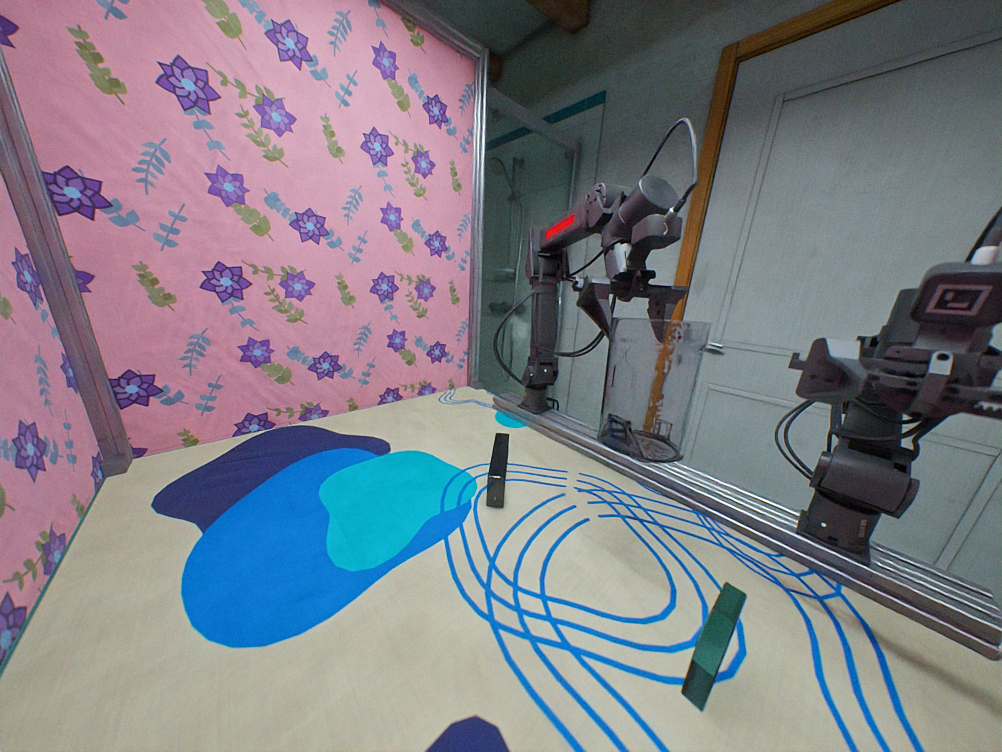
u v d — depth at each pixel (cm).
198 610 33.9
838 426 42.8
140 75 49.8
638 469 60.0
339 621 33.5
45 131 45.6
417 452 67.1
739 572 41.9
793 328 105.9
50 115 45.5
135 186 52.2
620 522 49.8
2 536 31.3
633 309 145.0
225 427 68.3
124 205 51.9
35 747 23.8
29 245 45.4
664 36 119.9
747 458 121.3
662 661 31.3
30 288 44.0
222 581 37.2
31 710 25.7
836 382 28.3
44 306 46.6
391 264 83.6
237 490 52.7
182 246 57.4
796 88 97.0
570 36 146.9
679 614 36.0
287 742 24.7
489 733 25.7
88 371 52.3
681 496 54.6
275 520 46.7
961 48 75.9
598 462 66.8
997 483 81.4
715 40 109.2
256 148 60.8
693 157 33.5
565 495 55.7
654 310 46.1
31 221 45.1
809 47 93.8
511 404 86.1
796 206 100.9
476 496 54.2
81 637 30.9
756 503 49.9
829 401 27.8
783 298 106.6
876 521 39.5
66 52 45.1
